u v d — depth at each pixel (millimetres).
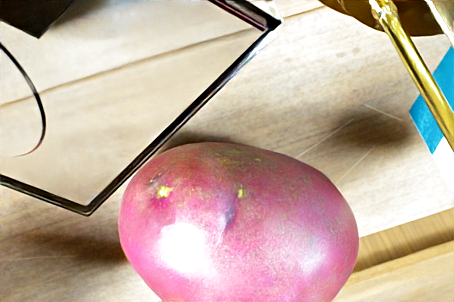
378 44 436
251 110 442
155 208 399
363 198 502
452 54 443
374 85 452
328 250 409
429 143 451
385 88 455
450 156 440
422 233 1913
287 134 458
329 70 439
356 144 474
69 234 463
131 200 407
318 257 406
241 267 398
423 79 329
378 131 473
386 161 488
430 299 1933
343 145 472
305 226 404
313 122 457
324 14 417
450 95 442
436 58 451
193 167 401
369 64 443
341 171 484
